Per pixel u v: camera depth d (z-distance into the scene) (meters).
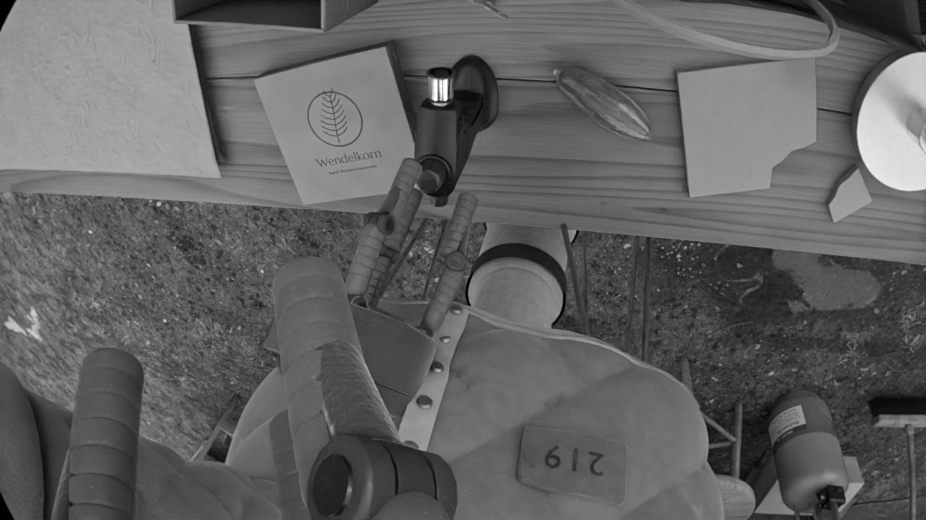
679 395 0.395
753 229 0.537
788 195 0.509
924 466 1.933
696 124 0.479
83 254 2.037
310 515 0.068
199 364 2.288
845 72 0.430
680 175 0.520
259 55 0.519
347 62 0.488
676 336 1.740
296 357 0.088
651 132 0.501
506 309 0.617
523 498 0.303
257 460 0.299
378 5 0.475
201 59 0.529
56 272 2.140
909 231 0.500
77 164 0.617
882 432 1.847
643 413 0.372
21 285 2.285
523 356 0.388
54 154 0.616
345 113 0.518
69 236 1.993
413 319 0.413
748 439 1.970
